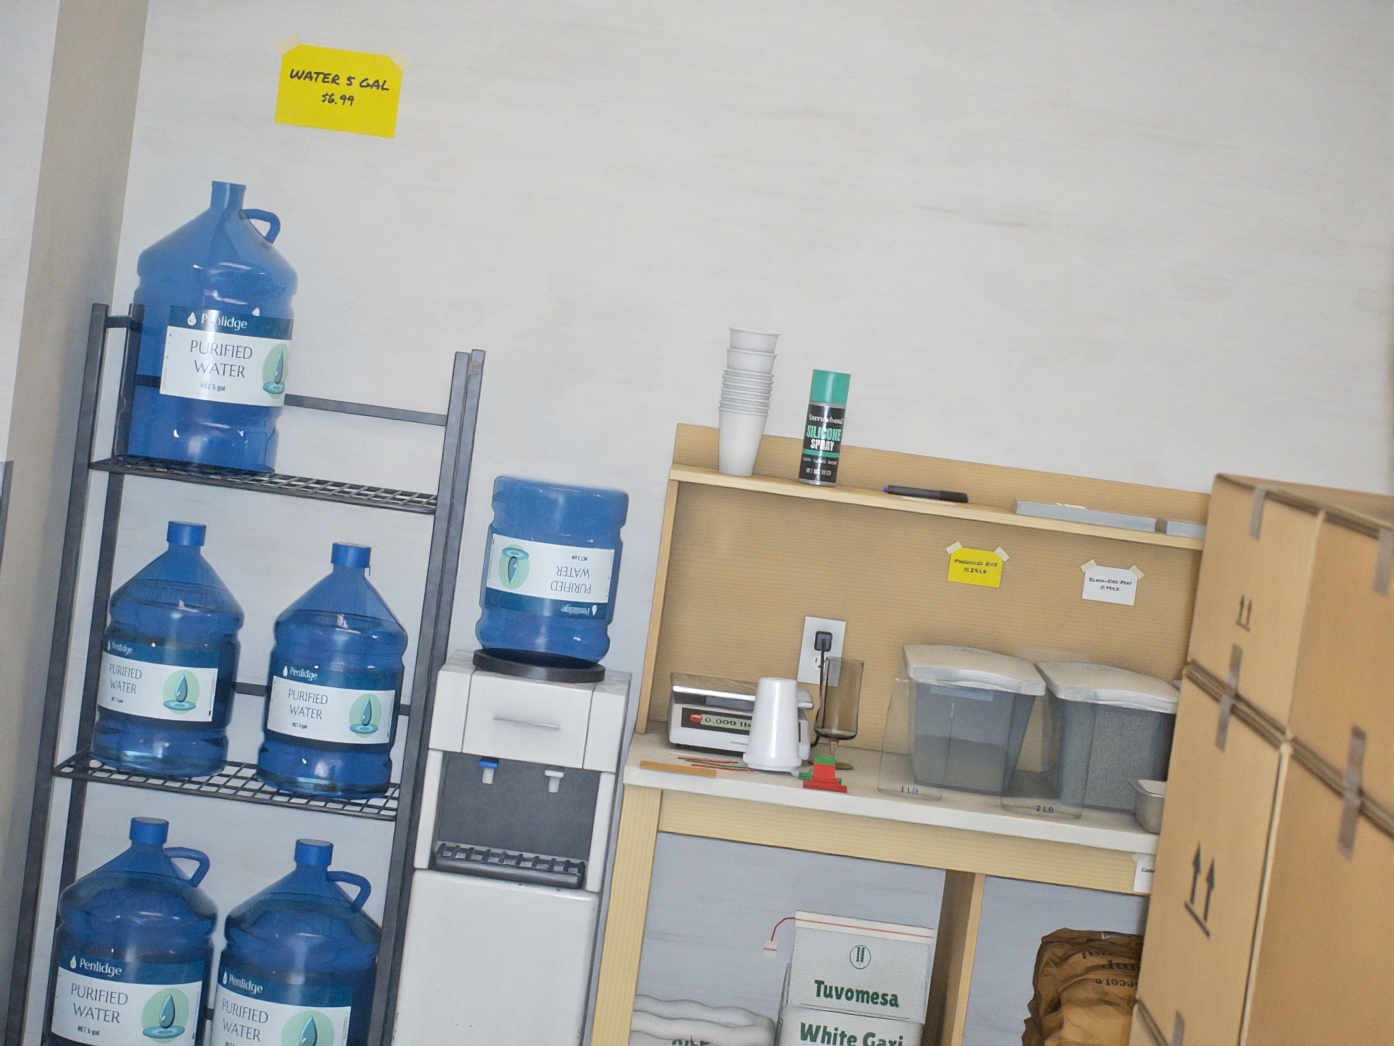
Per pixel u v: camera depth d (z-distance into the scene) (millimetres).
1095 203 5440
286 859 5536
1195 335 5454
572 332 5466
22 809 5285
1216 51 5420
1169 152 5433
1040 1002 5216
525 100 5440
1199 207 5439
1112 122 5430
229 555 5500
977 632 5470
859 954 5219
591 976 5430
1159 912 2697
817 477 5340
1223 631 2577
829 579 5466
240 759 5525
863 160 5440
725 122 5439
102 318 5129
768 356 5300
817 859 5524
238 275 5467
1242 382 5458
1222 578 2617
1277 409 5461
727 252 5454
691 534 5464
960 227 5446
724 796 4928
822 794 4926
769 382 5308
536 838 5286
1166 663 5469
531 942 5180
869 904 5529
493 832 5286
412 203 5455
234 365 5183
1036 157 5436
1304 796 2170
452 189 5452
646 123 5440
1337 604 2137
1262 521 2468
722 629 5475
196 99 5447
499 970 5184
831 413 5333
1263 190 5435
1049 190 5440
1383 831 1921
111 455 5460
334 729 5228
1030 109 5431
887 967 5211
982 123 5433
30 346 4878
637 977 5019
